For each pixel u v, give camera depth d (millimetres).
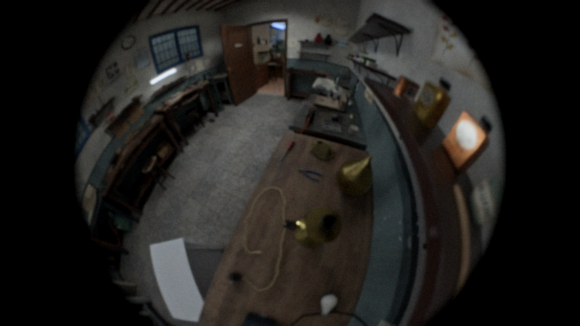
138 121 1012
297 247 403
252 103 2901
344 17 1150
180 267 378
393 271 196
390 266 222
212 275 549
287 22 1538
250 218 469
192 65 1646
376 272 264
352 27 1282
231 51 1783
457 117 106
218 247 892
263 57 3598
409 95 216
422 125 152
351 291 265
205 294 341
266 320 182
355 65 1433
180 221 1083
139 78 691
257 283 301
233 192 1418
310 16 1333
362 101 1027
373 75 750
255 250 388
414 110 180
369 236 413
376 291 195
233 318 171
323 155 696
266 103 2886
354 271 323
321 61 2151
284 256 379
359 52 1187
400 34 244
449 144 99
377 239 370
